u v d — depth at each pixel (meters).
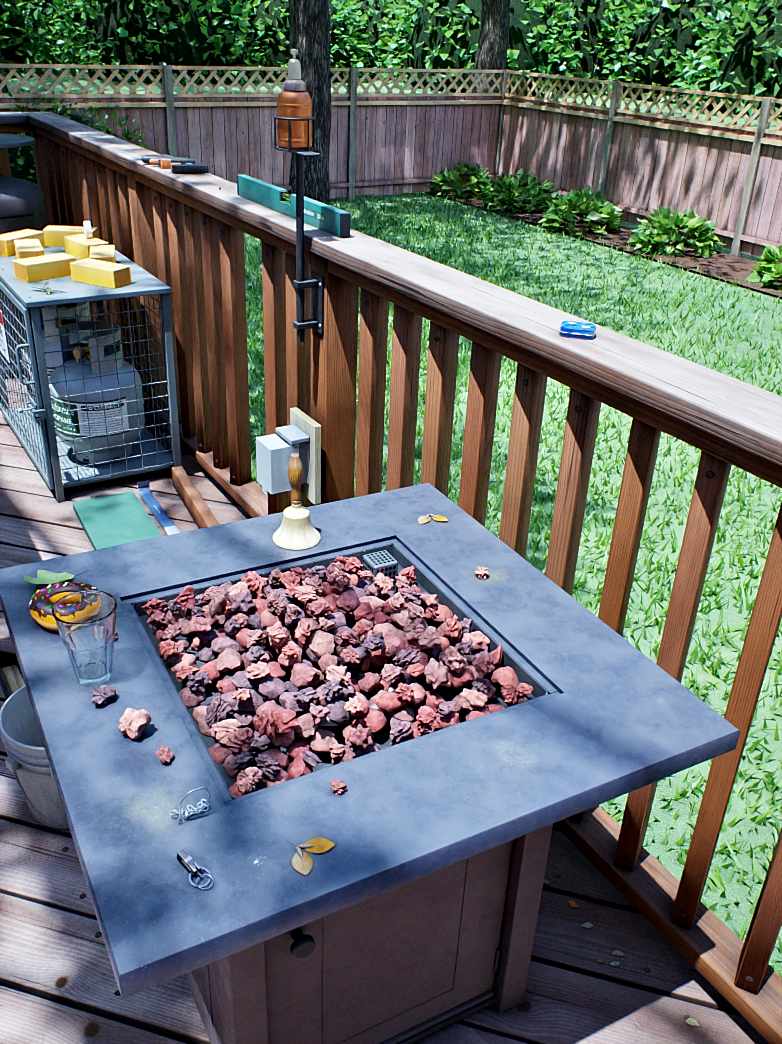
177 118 10.442
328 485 2.487
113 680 1.272
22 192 3.917
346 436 2.449
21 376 2.912
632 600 3.870
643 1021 1.586
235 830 1.048
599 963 1.679
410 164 12.177
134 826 1.047
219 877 0.990
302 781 1.118
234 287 2.814
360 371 2.197
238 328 2.884
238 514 3.119
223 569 1.534
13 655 2.414
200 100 10.487
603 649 1.378
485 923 1.468
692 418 1.328
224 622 1.441
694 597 1.467
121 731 1.163
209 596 1.423
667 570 4.005
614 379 1.444
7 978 1.610
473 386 1.827
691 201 10.244
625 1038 1.558
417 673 1.285
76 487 3.248
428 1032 1.514
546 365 1.614
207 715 1.224
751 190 9.553
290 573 1.475
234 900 0.965
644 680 1.317
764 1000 1.534
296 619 1.387
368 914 1.315
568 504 1.670
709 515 1.401
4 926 1.700
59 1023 1.542
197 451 3.347
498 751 1.177
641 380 1.397
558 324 1.634
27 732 1.955
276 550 1.595
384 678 1.268
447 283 1.857
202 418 3.269
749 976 1.531
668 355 1.503
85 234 3.338
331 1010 1.374
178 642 1.386
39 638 1.349
